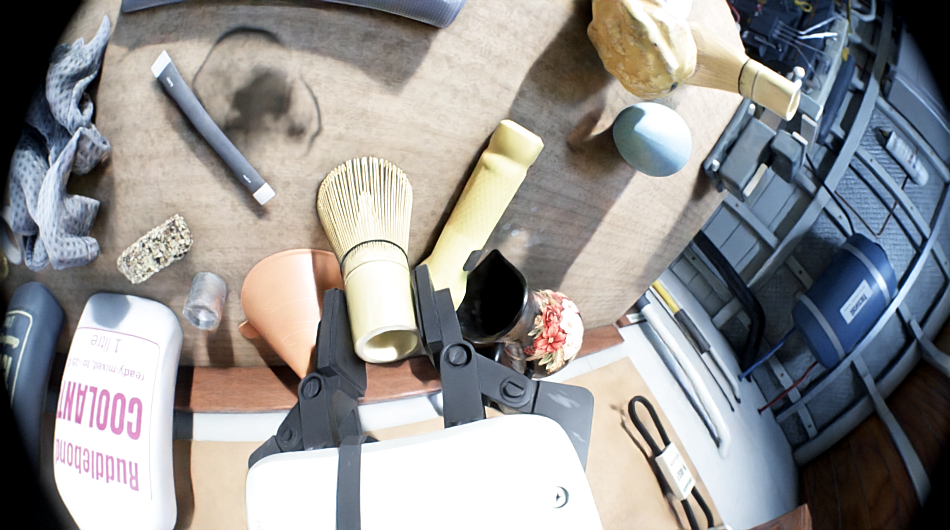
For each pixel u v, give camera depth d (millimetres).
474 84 134
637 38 93
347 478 51
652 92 121
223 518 107
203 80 63
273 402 211
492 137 154
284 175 125
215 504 111
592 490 288
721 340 1000
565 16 113
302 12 68
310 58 88
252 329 187
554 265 309
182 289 129
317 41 83
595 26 105
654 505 292
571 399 84
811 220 647
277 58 79
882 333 319
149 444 64
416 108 133
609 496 288
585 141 194
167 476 68
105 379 52
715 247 1030
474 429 62
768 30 358
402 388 295
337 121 119
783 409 735
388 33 96
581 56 138
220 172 101
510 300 291
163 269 109
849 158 407
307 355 157
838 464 317
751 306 876
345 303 114
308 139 118
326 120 116
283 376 235
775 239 829
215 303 131
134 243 83
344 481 50
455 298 207
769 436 618
